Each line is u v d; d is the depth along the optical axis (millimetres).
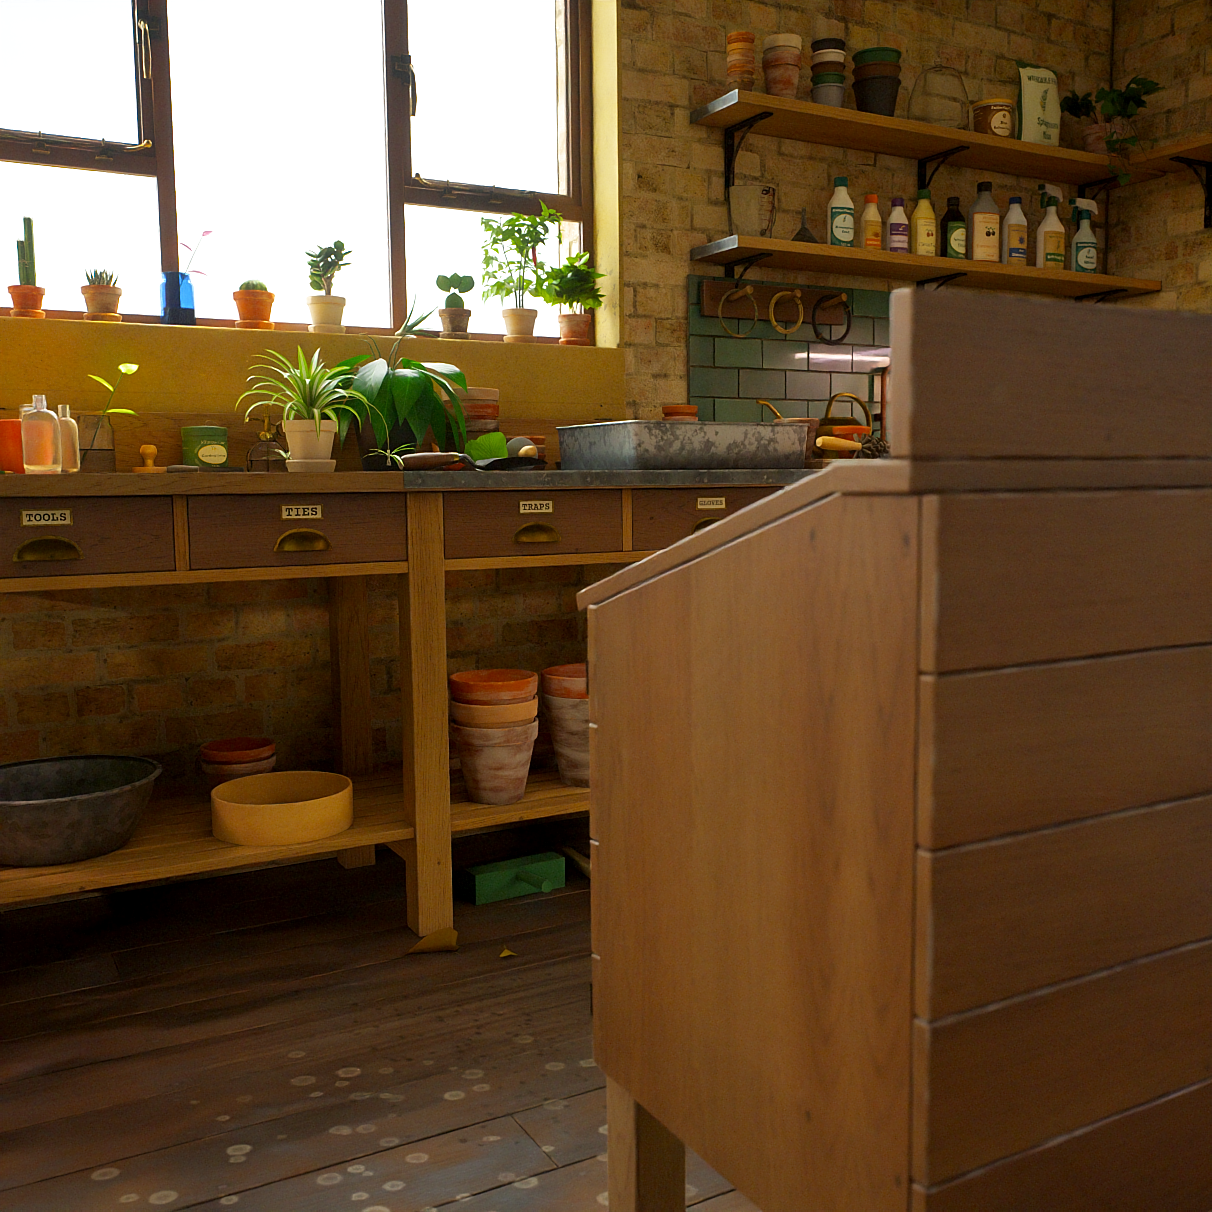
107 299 2480
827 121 3078
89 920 2409
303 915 2424
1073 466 843
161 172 2606
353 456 2708
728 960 1001
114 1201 1462
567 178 3103
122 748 2548
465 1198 1466
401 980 2103
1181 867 914
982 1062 825
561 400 2968
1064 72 3726
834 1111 889
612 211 3030
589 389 3003
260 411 2618
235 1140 1595
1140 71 3732
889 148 3337
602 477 2367
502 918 2396
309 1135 1606
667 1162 1203
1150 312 868
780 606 910
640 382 3082
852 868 855
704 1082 1045
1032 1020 846
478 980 2100
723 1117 1022
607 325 3086
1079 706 843
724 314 3147
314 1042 1874
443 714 2284
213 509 2053
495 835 2959
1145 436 877
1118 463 865
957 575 775
